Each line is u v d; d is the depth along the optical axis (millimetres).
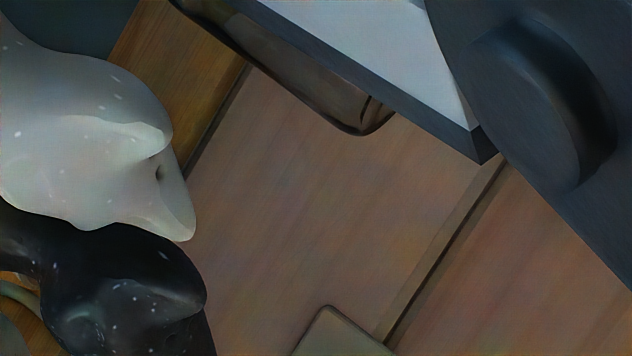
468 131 53
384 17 53
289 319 678
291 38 63
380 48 55
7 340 389
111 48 495
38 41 452
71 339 341
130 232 344
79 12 462
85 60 281
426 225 651
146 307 335
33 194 280
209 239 689
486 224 641
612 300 625
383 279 660
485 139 54
